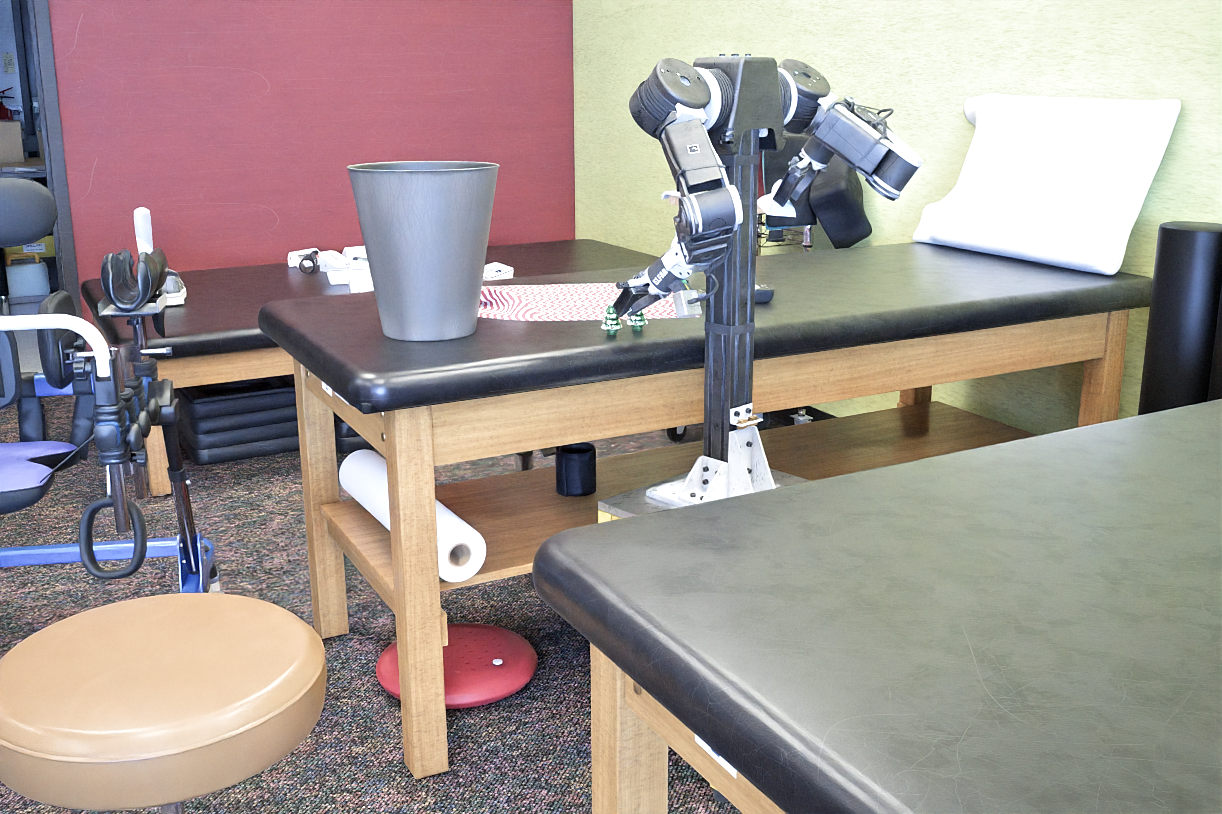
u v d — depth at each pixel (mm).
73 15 4389
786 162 3683
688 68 1902
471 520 2485
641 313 2193
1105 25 2880
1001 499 1346
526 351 2063
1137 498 1345
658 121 1881
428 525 2045
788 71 2062
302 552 3179
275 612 1536
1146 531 1250
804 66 2105
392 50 4973
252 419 3912
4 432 4234
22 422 2442
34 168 5846
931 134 3456
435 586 2079
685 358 2167
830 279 2720
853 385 2423
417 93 5065
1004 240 2972
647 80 1885
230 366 3573
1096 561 1176
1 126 6366
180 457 2422
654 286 2063
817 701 925
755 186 2044
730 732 931
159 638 1455
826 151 2256
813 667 976
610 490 2656
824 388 2389
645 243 5002
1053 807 786
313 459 2579
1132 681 945
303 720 1385
